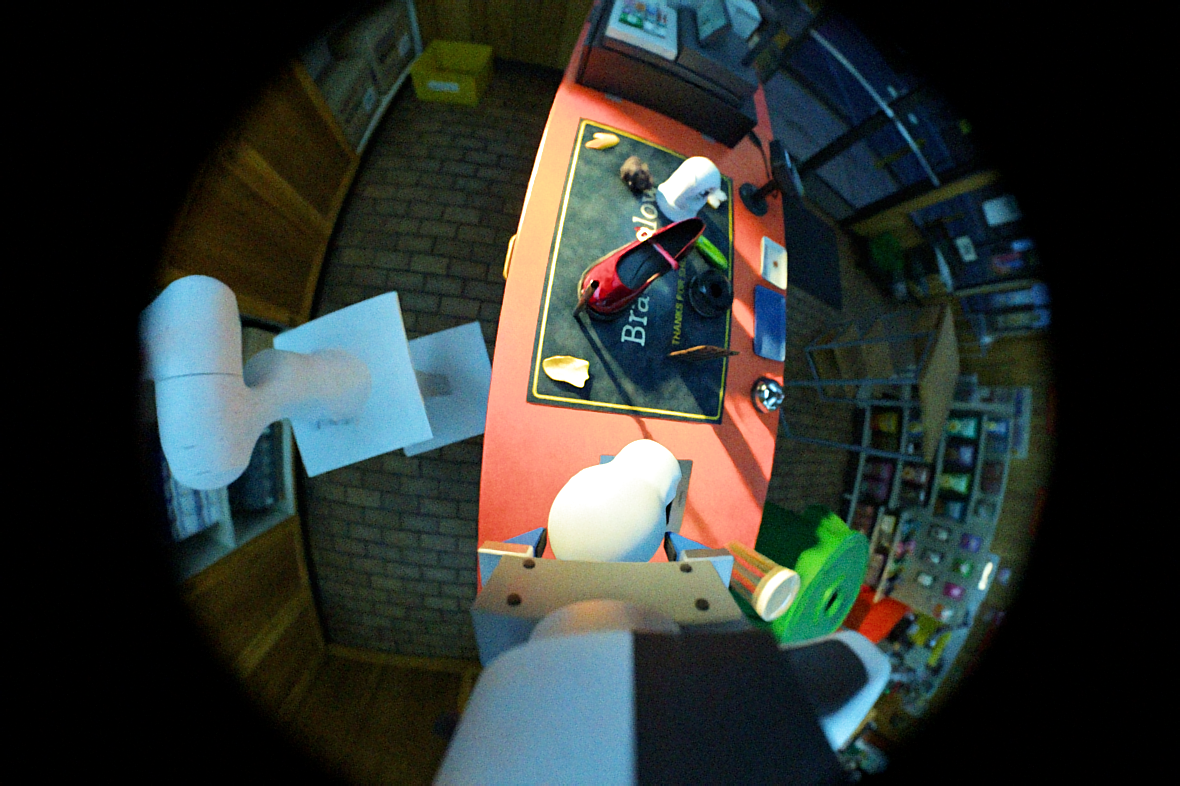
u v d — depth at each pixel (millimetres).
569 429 458
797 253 1837
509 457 432
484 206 1212
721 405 541
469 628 1264
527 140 1243
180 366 120
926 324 1059
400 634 1147
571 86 423
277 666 543
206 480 143
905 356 2580
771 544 1074
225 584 439
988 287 1666
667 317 499
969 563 1024
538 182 422
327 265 1001
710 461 541
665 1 317
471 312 1231
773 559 1010
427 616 1197
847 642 53
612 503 160
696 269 514
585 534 155
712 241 525
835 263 2010
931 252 1788
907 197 1355
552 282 438
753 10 287
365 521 1108
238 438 184
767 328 572
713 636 57
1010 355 2194
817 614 829
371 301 486
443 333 1187
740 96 395
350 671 893
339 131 688
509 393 428
